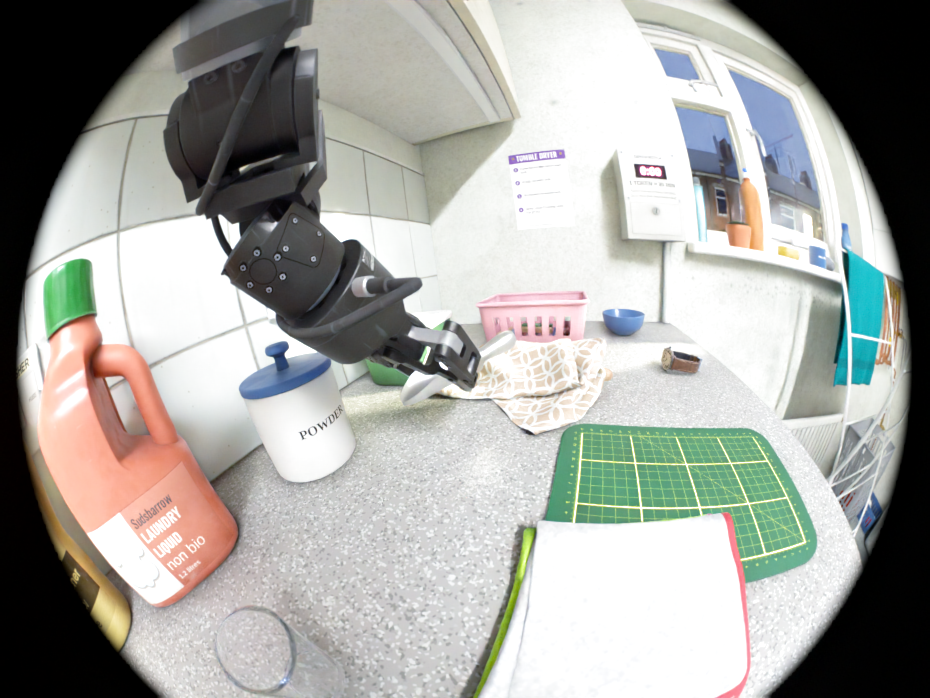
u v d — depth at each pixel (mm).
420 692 64
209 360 223
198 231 186
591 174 520
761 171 354
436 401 359
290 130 69
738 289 463
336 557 147
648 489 163
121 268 101
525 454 237
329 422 232
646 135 416
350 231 434
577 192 553
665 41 260
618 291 611
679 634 56
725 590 62
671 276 540
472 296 759
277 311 128
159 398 112
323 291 129
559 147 518
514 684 61
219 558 117
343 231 418
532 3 283
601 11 228
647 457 194
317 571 134
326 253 124
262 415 193
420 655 86
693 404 249
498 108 439
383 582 131
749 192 371
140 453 84
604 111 429
